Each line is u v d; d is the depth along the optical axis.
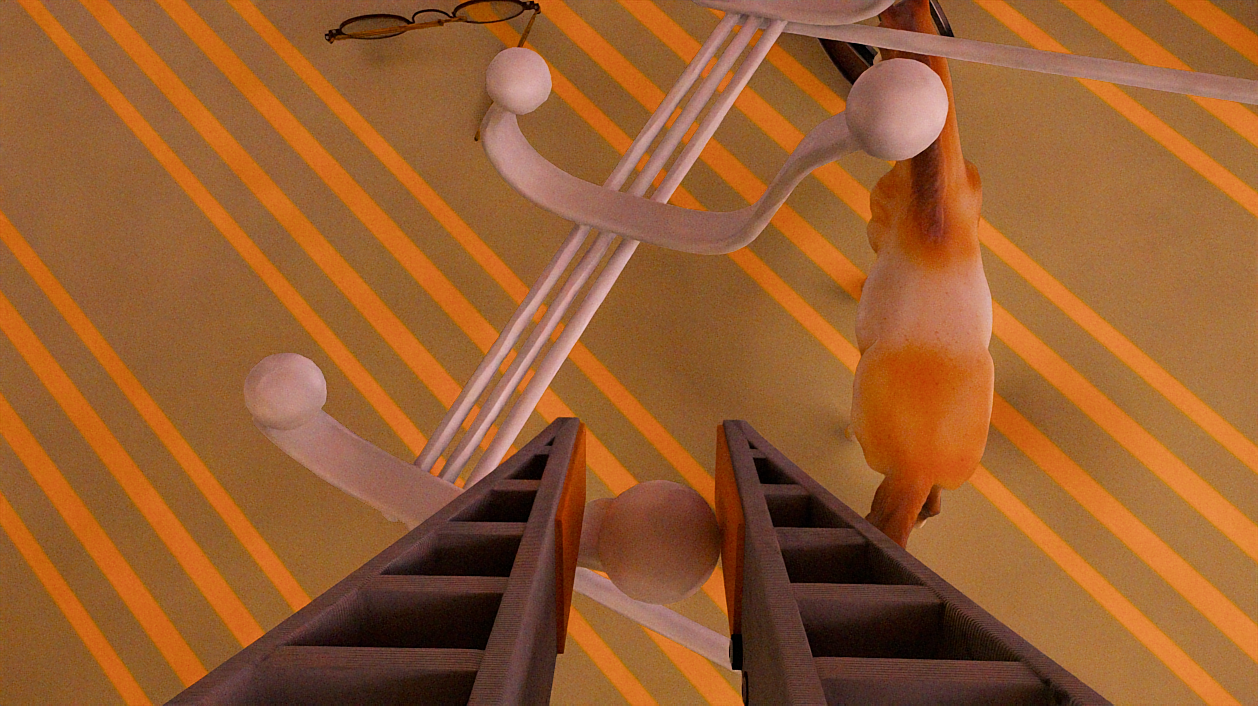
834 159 0.199
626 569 0.143
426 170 0.530
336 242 0.528
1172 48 0.487
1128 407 0.452
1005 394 0.461
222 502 0.503
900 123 0.180
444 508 0.127
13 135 0.572
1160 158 0.476
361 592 0.105
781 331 0.482
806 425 0.470
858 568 0.119
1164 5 0.493
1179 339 0.455
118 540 0.506
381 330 0.512
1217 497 0.438
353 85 0.548
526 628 0.099
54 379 0.532
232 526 0.499
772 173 0.502
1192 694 0.422
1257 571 0.429
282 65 0.558
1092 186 0.477
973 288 0.357
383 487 0.235
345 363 0.511
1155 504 0.441
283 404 0.197
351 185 0.534
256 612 0.487
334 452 0.238
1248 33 0.484
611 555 0.145
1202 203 0.468
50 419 0.527
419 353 0.506
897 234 0.363
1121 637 0.430
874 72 0.183
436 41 0.547
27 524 0.515
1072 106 0.488
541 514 0.125
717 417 0.477
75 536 0.510
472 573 0.121
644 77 0.524
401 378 0.505
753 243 0.495
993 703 0.089
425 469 0.241
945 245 0.355
